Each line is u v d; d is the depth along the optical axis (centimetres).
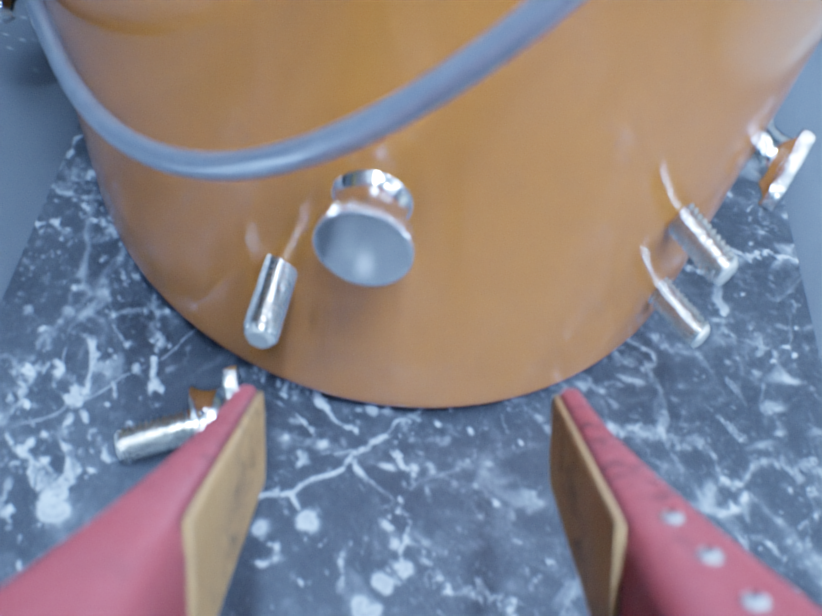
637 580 9.6
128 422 22.6
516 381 23.0
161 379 23.4
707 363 26.0
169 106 17.8
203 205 19.5
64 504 21.2
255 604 20.4
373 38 14.8
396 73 15.3
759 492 23.7
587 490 11.9
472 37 14.6
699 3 14.9
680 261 23.6
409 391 22.5
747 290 27.9
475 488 22.8
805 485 24.1
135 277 25.2
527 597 21.3
